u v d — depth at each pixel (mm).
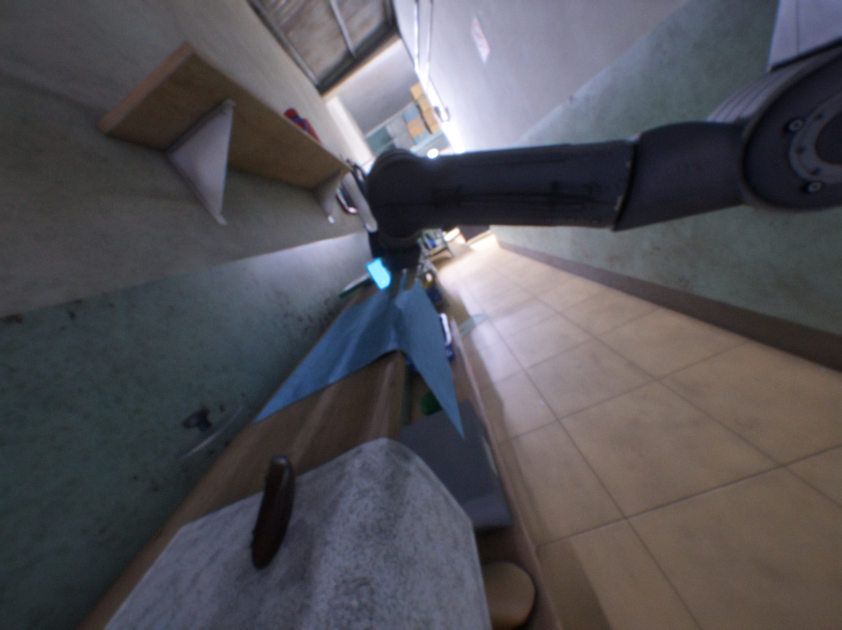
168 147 521
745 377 894
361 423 237
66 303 285
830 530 559
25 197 296
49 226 303
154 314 362
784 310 833
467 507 510
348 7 2681
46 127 349
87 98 425
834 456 643
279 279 668
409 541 143
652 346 1195
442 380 440
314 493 183
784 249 754
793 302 798
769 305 868
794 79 173
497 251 4049
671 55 774
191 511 260
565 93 1247
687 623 557
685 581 606
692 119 809
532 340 1701
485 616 163
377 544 133
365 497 156
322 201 1265
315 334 695
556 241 2154
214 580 162
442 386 420
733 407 841
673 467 795
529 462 1041
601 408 1074
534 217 277
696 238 997
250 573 152
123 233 376
